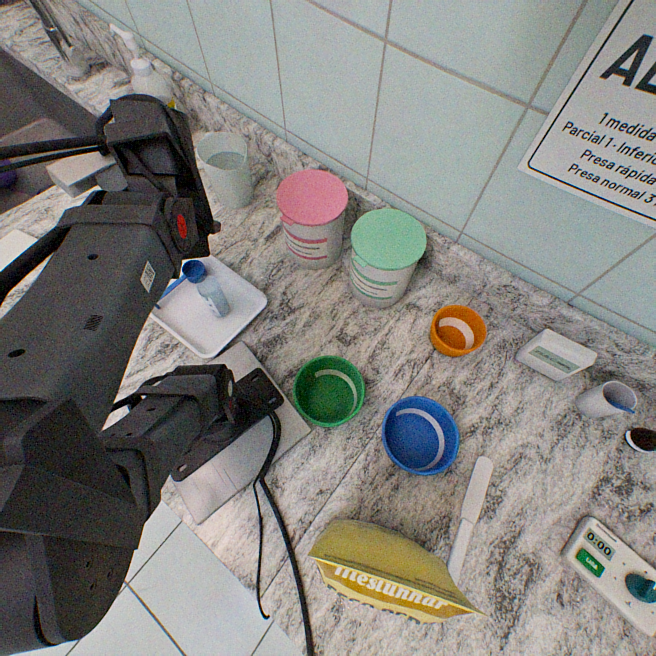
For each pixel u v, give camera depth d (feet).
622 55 1.182
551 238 1.712
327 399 1.904
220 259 2.293
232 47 2.145
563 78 1.298
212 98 2.522
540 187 1.580
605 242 1.587
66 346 0.651
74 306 0.735
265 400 1.844
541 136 1.438
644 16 1.115
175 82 2.624
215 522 1.671
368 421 1.876
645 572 1.585
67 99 3.086
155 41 2.575
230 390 1.515
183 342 1.974
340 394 1.917
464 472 1.783
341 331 2.095
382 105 1.770
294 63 1.936
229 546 1.634
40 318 0.709
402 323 2.126
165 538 4.230
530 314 2.030
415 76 1.583
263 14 1.867
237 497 1.714
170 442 0.964
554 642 1.538
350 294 2.204
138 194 1.008
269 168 2.610
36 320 0.704
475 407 1.921
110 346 0.720
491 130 1.540
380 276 1.851
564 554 1.618
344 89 1.844
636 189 1.386
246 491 1.726
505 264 1.976
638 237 1.503
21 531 0.493
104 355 0.700
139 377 1.954
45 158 0.996
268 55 2.012
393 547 1.131
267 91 2.197
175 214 1.035
